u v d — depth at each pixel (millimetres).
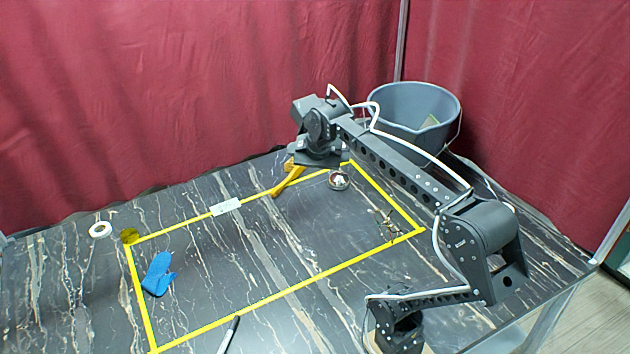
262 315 1128
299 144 1009
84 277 1250
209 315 1135
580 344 1782
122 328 1116
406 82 1515
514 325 1608
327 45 1544
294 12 1419
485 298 605
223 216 1421
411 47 1671
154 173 1519
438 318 1100
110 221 1426
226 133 1538
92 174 1399
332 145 982
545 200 1340
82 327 1123
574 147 1186
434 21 1504
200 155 1556
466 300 691
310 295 1170
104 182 1441
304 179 1551
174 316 1137
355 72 1695
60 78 1185
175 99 1384
